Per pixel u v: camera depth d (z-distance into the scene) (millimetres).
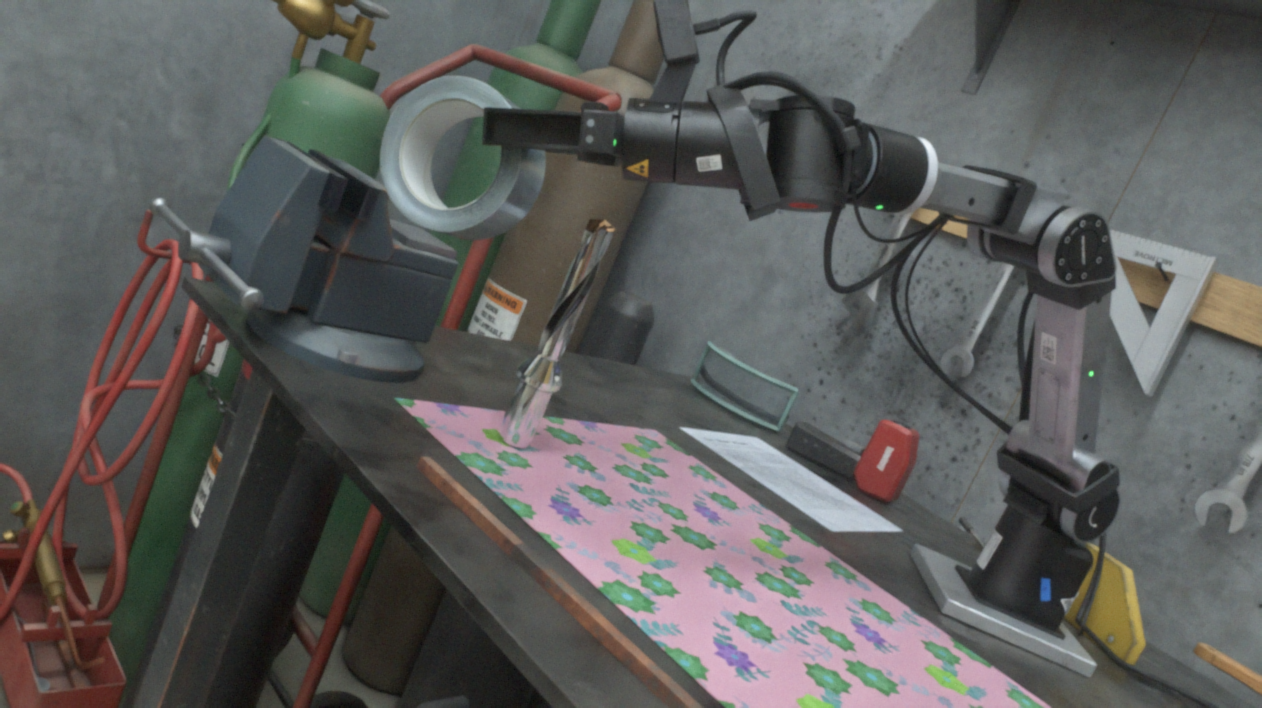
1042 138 1302
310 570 1989
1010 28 1356
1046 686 790
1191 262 1109
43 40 1411
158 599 1382
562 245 1643
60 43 1426
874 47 1507
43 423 1642
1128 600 948
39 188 1488
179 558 1257
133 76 1508
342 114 1250
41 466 1671
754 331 1588
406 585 1776
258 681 1317
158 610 1282
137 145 1554
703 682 552
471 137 1818
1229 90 1153
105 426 1715
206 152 1630
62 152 1488
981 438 1300
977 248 791
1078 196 1257
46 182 1491
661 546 732
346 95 1255
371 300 846
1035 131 1310
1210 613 1089
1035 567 885
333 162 830
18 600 1358
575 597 572
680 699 508
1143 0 1231
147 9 1482
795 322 1535
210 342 1233
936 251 1385
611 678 518
